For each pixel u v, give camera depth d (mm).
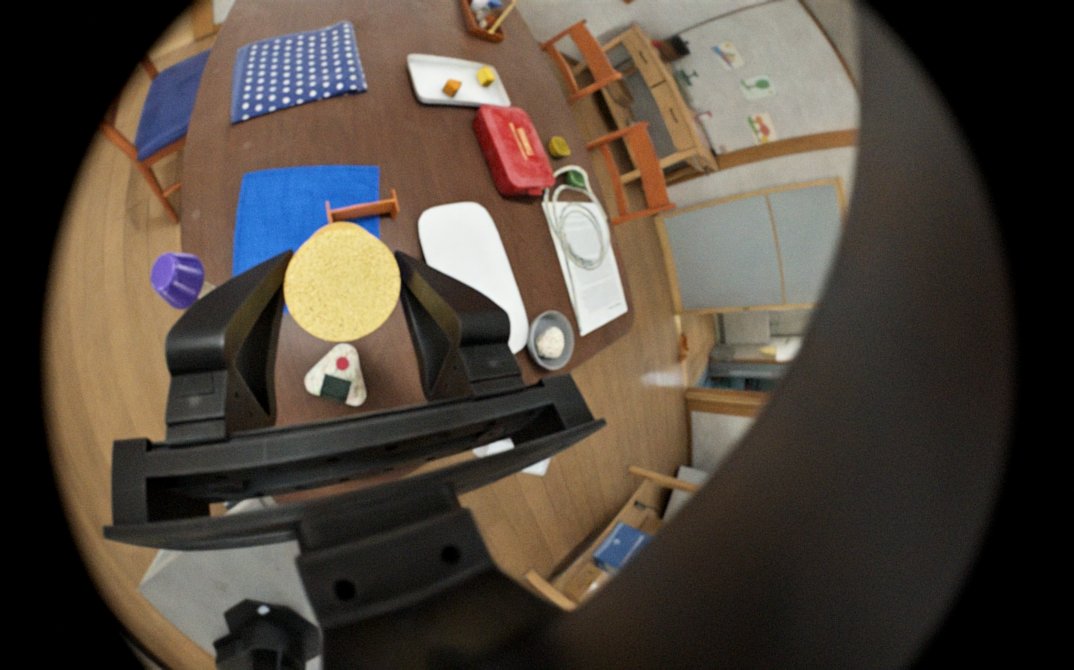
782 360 2854
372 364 319
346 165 266
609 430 1940
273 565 231
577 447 1712
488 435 90
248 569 197
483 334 83
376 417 60
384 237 318
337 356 263
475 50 360
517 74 438
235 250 186
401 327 343
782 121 1047
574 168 509
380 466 71
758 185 1530
